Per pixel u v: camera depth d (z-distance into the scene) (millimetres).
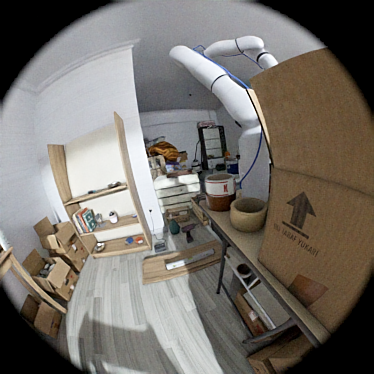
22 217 483
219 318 471
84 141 952
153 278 845
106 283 783
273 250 132
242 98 225
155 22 361
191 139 4463
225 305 551
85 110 850
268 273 139
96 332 312
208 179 367
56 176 765
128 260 1082
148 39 627
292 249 99
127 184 955
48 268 568
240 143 306
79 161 970
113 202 1215
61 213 1088
